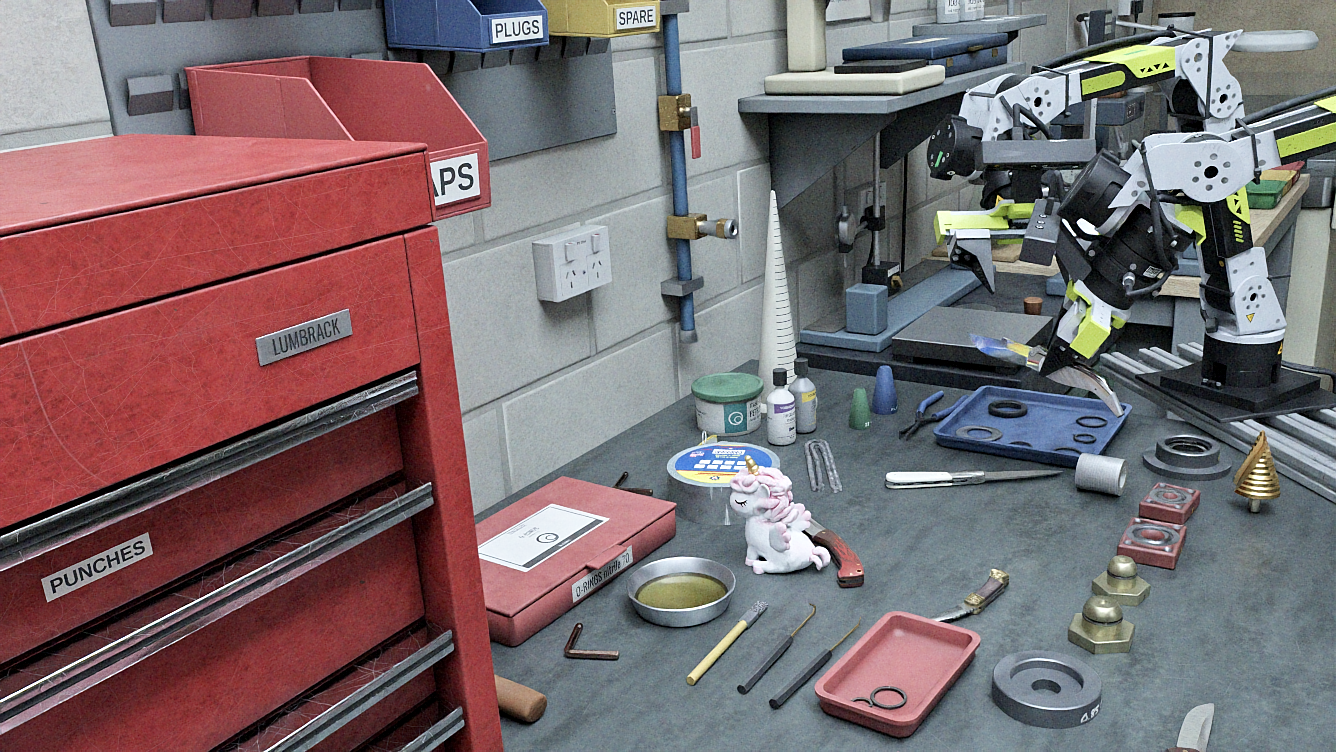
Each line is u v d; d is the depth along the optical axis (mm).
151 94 1022
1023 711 951
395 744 838
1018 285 2246
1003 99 1300
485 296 1430
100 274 595
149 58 1024
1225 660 1021
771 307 1629
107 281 598
